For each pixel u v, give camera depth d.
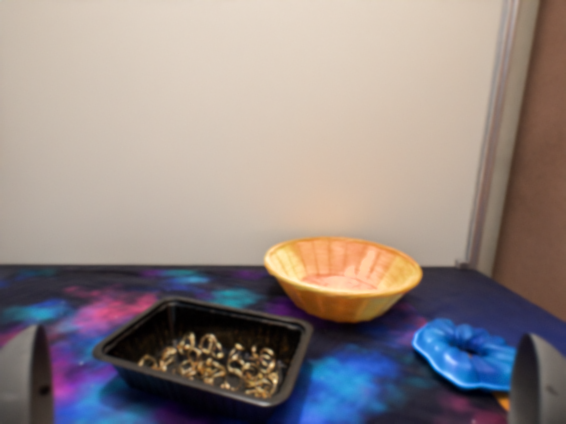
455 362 0.327
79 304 0.476
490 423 0.286
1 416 0.071
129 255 0.635
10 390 0.073
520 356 0.105
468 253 0.655
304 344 0.316
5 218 0.608
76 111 0.575
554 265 0.599
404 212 0.644
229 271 0.614
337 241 0.620
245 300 0.501
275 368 0.348
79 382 0.322
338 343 0.397
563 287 0.580
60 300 0.486
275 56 0.571
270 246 0.646
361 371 0.348
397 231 0.652
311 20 0.562
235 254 0.646
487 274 0.770
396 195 0.636
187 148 0.597
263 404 0.241
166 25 0.552
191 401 0.286
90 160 0.594
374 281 0.556
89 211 0.613
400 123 0.607
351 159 0.616
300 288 0.410
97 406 0.293
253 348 0.354
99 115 0.578
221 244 0.640
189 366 0.348
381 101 0.596
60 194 0.604
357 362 0.363
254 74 0.576
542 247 0.626
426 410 0.298
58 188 0.601
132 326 0.345
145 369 0.275
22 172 0.592
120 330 0.331
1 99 0.564
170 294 0.515
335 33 0.568
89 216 0.615
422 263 0.670
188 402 0.291
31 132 0.578
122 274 0.588
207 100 0.581
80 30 0.548
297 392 0.316
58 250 0.626
